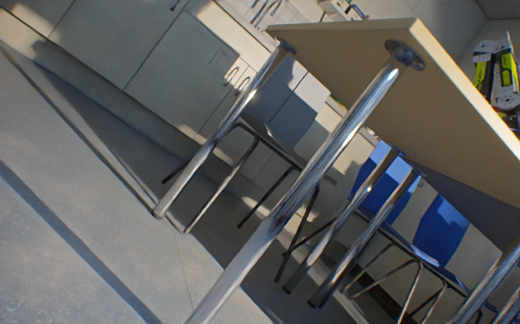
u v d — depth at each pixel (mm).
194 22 2296
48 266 727
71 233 879
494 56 1334
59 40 2113
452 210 2332
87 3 2104
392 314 2701
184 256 1198
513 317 1069
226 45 2389
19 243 728
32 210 854
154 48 2279
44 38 2145
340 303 2045
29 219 817
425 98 884
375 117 1350
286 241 2543
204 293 1068
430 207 2237
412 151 1421
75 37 2132
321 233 3079
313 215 2930
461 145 999
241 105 1298
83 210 1015
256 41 2438
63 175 1120
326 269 2633
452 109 835
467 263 2505
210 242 1483
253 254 753
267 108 1780
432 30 3470
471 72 3416
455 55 3618
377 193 2120
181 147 2547
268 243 757
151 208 1373
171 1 2227
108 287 796
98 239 937
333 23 914
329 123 2754
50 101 1691
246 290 1299
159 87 2338
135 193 1397
